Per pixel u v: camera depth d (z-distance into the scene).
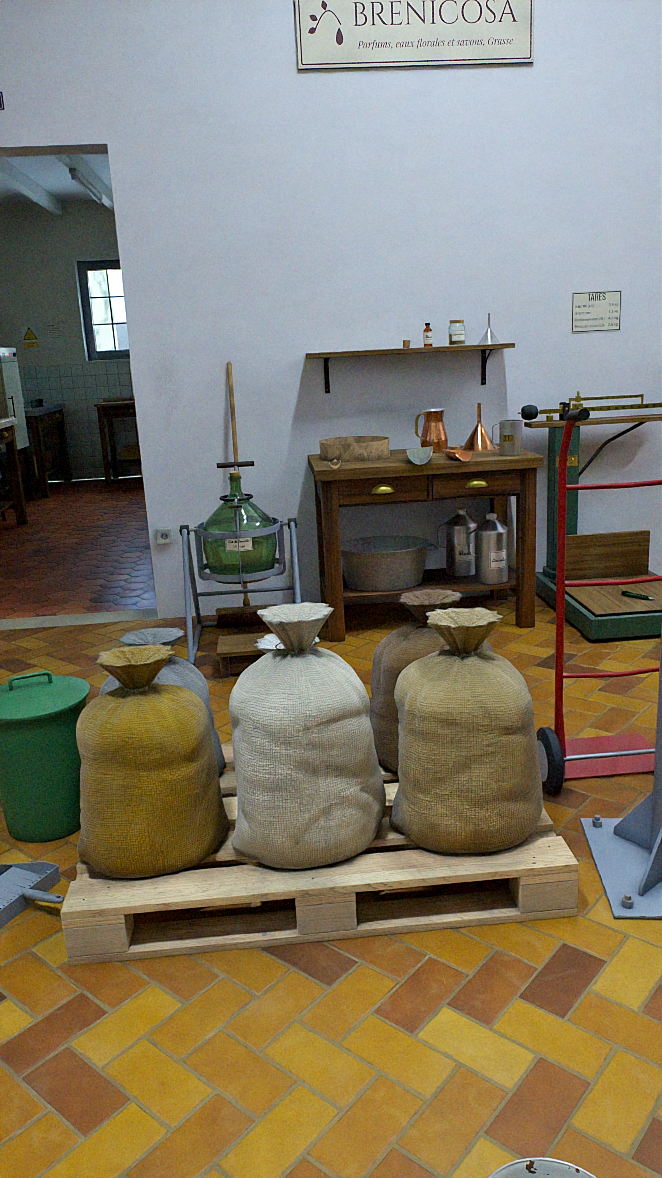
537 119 4.118
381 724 2.480
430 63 4.002
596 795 2.610
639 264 4.330
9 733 2.396
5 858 2.437
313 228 4.158
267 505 4.483
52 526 7.307
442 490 3.942
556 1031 1.732
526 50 4.021
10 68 3.880
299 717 1.946
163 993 1.890
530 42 4.014
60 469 9.898
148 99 3.958
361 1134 1.528
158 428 4.337
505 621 4.256
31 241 9.377
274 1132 1.541
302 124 4.038
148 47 3.905
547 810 2.542
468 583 4.216
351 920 2.022
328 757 1.981
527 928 2.038
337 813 2.021
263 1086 1.638
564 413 4.357
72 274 9.497
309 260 4.194
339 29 3.934
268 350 4.285
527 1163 0.886
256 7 3.900
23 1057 1.736
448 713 1.994
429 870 2.036
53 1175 1.481
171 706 2.028
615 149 4.182
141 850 2.018
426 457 3.996
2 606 4.972
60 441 9.814
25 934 2.109
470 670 2.038
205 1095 1.625
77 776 2.521
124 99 3.950
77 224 9.373
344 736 1.986
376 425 4.425
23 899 2.196
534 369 4.420
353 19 3.929
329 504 3.910
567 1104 1.566
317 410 4.380
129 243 4.107
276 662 2.034
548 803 2.580
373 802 2.105
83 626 4.527
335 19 3.923
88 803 2.015
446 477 3.928
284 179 4.092
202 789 2.067
